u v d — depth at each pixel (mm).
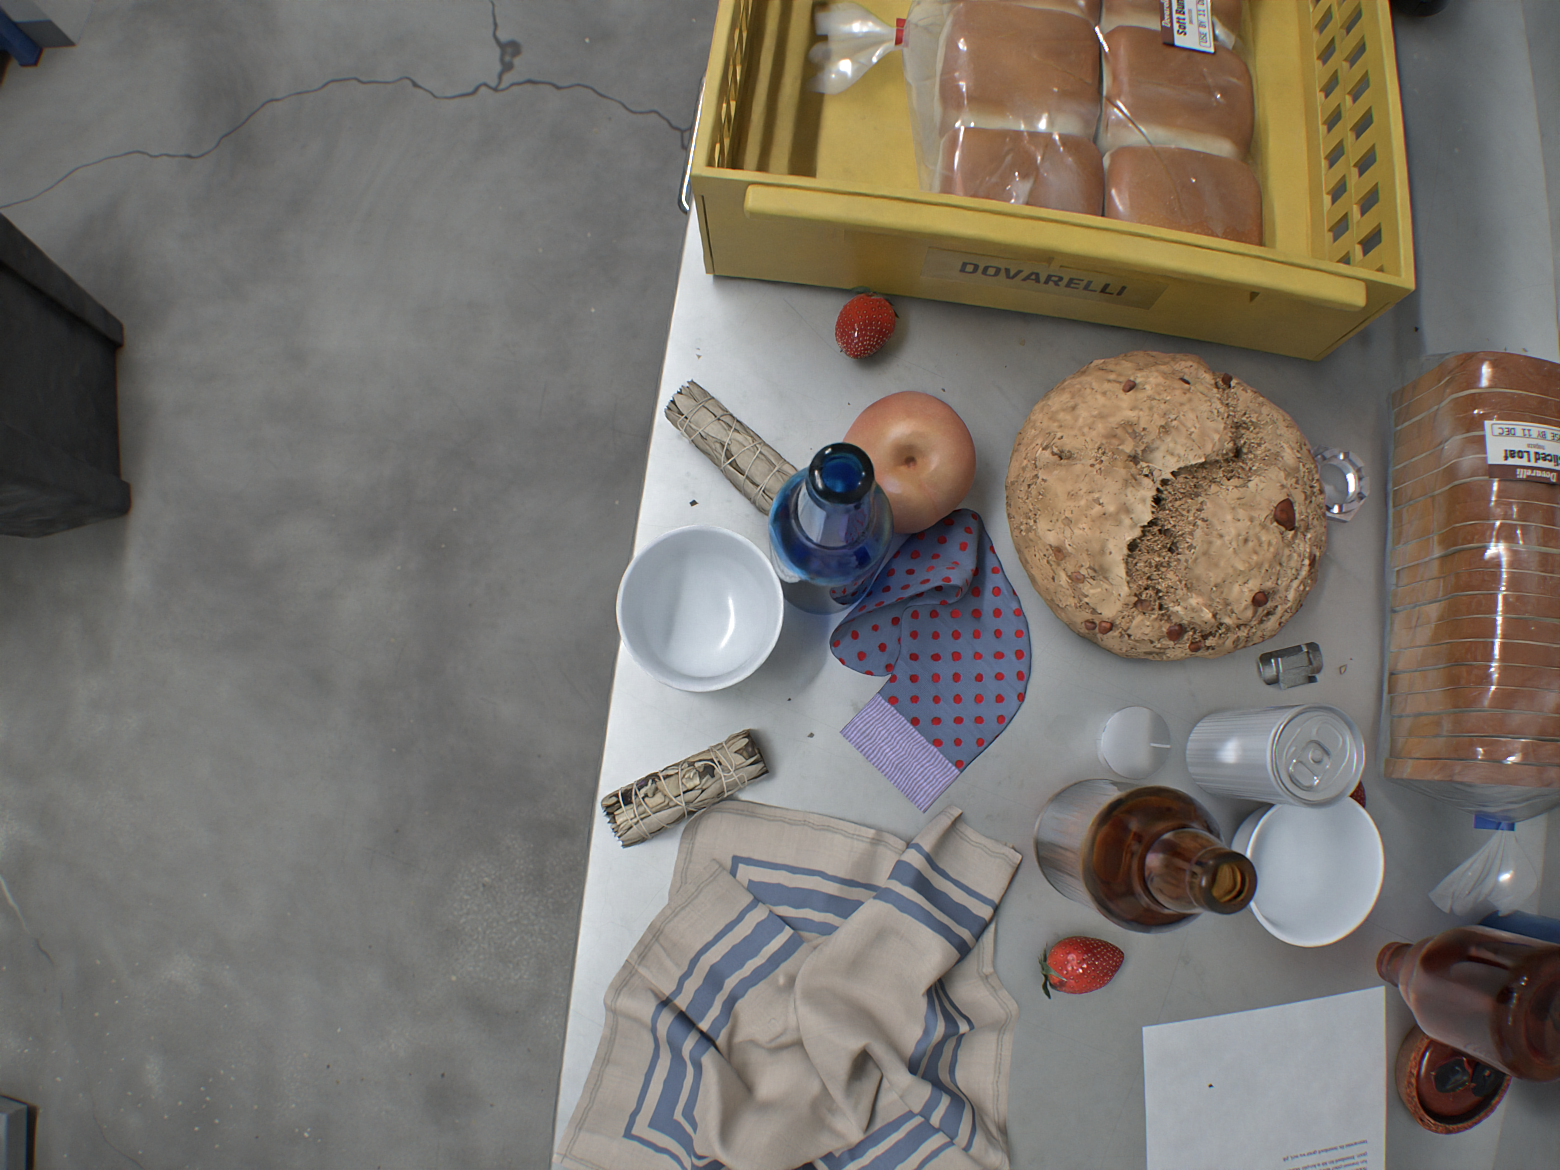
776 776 664
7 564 1566
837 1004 623
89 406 1496
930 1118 612
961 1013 634
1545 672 548
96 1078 1480
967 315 695
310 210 1627
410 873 1519
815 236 616
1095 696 669
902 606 671
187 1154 1470
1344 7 630
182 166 1638
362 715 1543
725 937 645
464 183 1630
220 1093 1481
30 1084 1477
